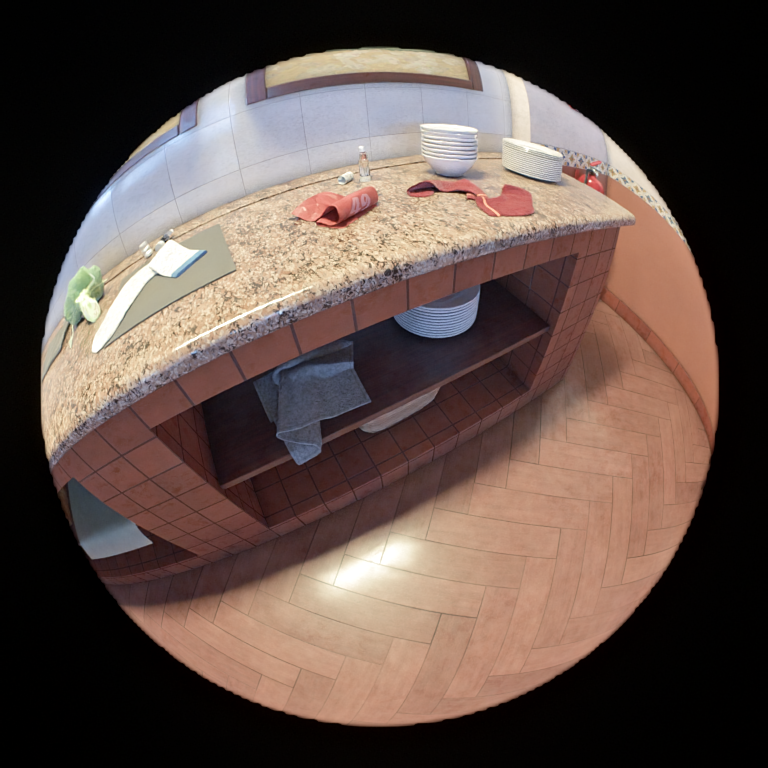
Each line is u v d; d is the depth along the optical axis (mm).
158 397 455
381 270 456
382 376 913
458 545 1028
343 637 845
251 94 480
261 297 424
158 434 514
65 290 535
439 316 904
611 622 658
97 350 404
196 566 978
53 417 326
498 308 1060
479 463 1212
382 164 821
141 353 384
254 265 483
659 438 1148
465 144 611
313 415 830
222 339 402
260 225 590
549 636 740
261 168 726
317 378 904
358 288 457
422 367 923
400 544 1050
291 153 733
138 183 522
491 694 601
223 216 675
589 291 943
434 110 775
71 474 404
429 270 497
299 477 1102
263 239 543
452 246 486
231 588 948
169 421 597
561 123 820
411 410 1191
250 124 595
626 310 1609
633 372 1407
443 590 933
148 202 597
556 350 1123
